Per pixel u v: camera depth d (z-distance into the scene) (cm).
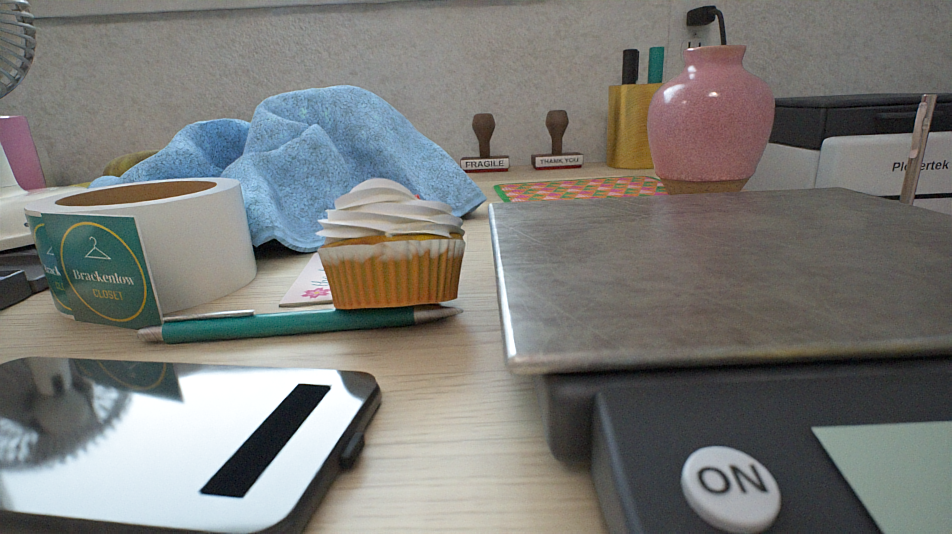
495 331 22.5
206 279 27.1
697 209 26.6
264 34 68.5
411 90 71.0
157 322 23.7
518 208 28.7
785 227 22.6
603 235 22.7
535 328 14.1
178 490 12.7
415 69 70.1
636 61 64.7
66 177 74.0
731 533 9.3
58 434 15.2
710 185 42.9
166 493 12.6
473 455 14.8
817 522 9.5
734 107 39.7
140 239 22.3
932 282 15.9
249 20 67.9
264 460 13.6
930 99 42.1
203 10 66.7
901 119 54.3
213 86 70.4
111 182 35.2
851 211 24.8
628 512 9.8
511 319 14.7
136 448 14.4
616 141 65.4
